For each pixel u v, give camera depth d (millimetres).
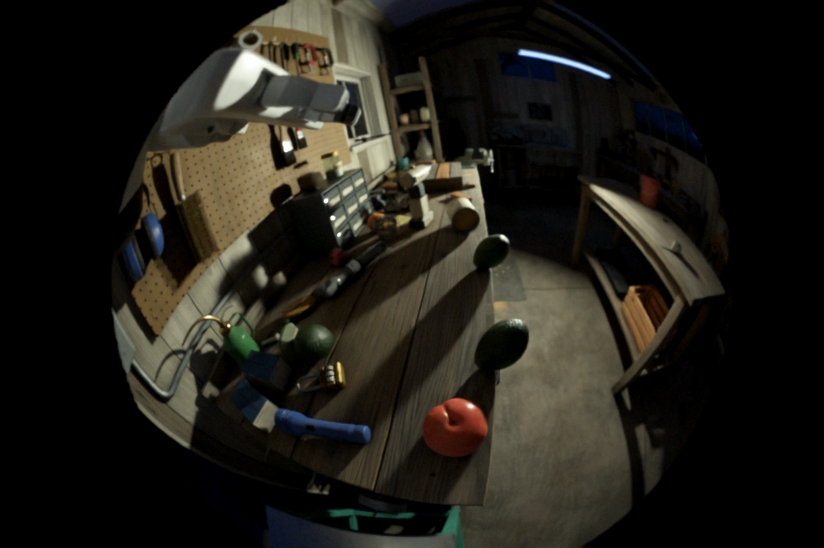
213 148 308
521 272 1873
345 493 736
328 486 697
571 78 1827
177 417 185
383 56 1260
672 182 1183
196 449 193
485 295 495
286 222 689
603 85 1616
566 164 2487
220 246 408
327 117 149
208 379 324
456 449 217
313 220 666
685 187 971
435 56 2163
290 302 580
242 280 495
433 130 1536
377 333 458
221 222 402
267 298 574
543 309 1524
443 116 2095
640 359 689
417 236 744
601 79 1541
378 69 1228
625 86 1204
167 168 177
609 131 2206
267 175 541
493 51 1916
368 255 640
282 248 679
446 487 215
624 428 673
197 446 203
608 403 852
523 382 1144
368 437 279
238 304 494
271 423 295
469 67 2225
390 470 245
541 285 1712
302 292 607
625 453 539
